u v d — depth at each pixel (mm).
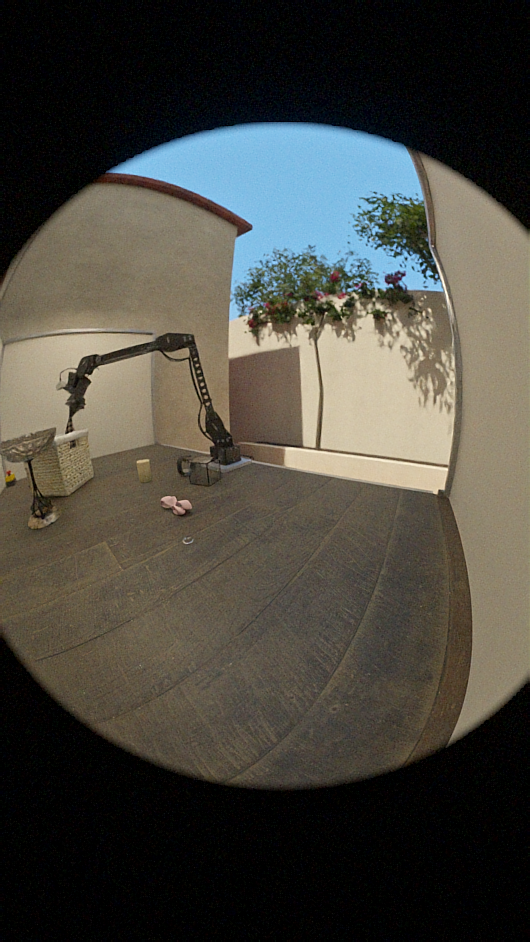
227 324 2048
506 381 174
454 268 254
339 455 2507
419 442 2416
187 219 1111
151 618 190
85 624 132
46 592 137
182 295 1497
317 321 2775
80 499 483
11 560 128
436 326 1915
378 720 65
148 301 1246
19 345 375
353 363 2669
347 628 197
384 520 443
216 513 492
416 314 2013
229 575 297
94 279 753
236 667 147
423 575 260
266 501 561
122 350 630
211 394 2064
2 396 357
